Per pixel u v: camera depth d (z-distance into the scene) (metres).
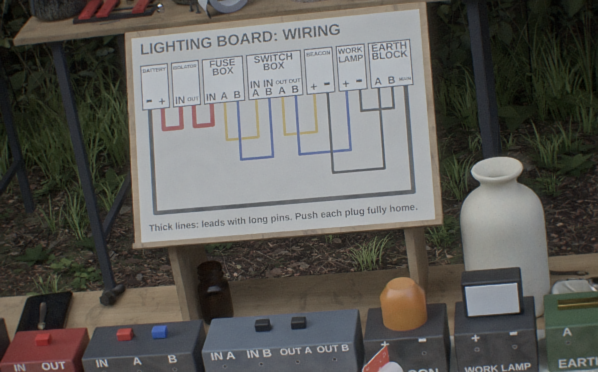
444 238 4.014
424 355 2.041
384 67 2.173
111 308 2.405
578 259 2.323
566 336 2.003
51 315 2.391
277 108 2.194
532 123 4.412
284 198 2.177
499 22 4.604
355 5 3.600
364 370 1.925
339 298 2.327
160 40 2.236
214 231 2.190
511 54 4.834
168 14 3.727
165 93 2.226
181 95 2.221
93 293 2.460
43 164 4.691
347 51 2.185
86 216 4.540
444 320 2.061
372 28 2.182
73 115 3.851
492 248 2.131
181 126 2.216
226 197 2.192
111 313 2.390
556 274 2.288
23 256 4.363
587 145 4.470
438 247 4.053
